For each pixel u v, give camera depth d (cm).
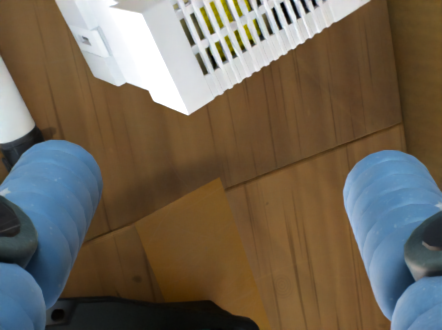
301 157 44.1
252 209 43.4
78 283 39.6
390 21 44.5
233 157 42.1
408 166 14.4
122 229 40.1
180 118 40.2
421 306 10.6
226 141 41.7
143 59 30.6
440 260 11.0
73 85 37.2
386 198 13.4
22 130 34.8
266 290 45.1
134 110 38.9
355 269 47.8
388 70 45.5
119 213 39.8
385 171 14.3
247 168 42.7
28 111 35.3
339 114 44.6
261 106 42.2
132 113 38.9
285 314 46.1
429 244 11.4
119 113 38.6
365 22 44.1
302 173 44.4
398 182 13.8
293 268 45.6
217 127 41.3
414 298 10.8
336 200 45.9
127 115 38.8
